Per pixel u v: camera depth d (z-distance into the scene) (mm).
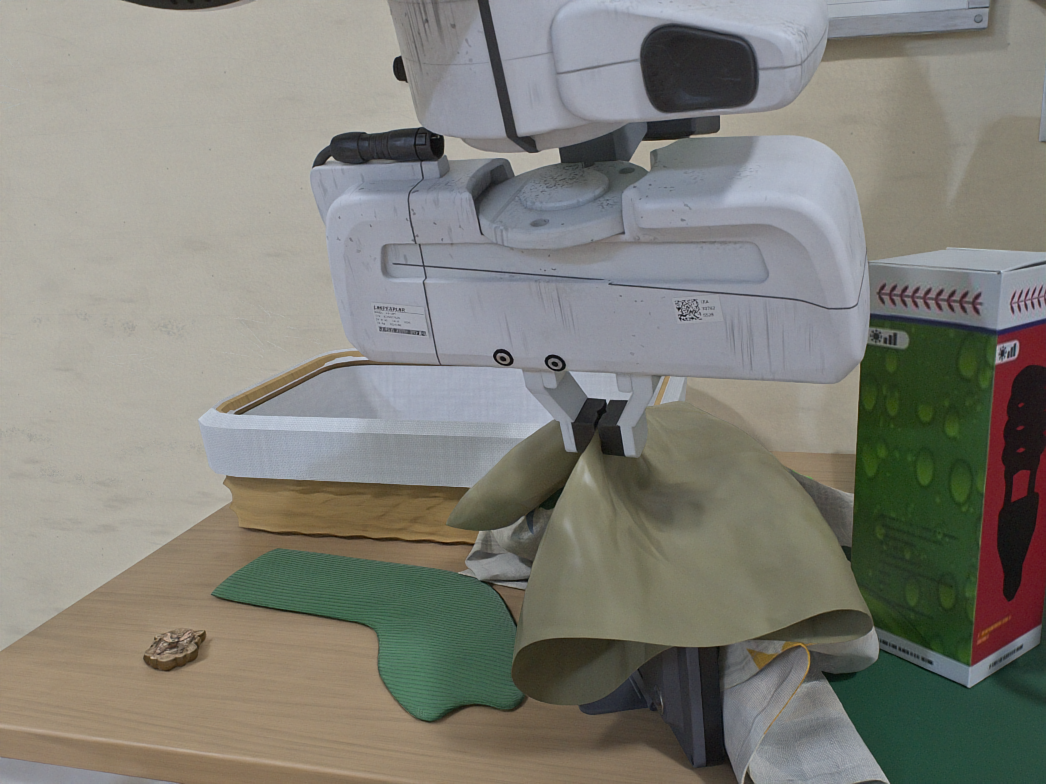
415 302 360
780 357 316
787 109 731
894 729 398
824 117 725
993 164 704
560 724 413
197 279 894
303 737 411
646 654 362
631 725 411
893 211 729
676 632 327
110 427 959
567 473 433
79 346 945
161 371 928
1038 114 689
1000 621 431
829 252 283
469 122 280
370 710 430
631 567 345
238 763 399
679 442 467
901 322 421
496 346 358
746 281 307
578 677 397
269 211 859
